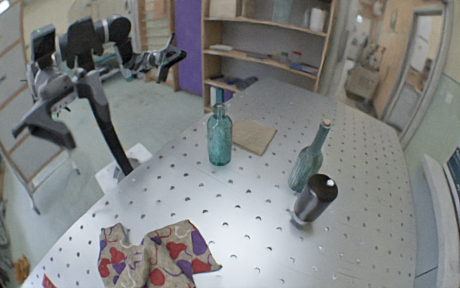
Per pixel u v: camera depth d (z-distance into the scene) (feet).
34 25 3.854
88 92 0.524
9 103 1.343
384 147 1.866
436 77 2.468
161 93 8.306
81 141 5.123
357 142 1.900
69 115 6.487
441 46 1.929
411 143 3.862
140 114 6.744
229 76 6.270
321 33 3.318
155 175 1.352
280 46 5.026
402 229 0.953
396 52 6.206
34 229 1.899
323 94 5.170
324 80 4.903
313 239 1.016
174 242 0.920
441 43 1.888
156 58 1.524
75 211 3.031
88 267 0.628
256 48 5.484
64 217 2.753
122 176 2.405
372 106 9.378
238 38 5.584
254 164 1.542
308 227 1.091
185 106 7.379
